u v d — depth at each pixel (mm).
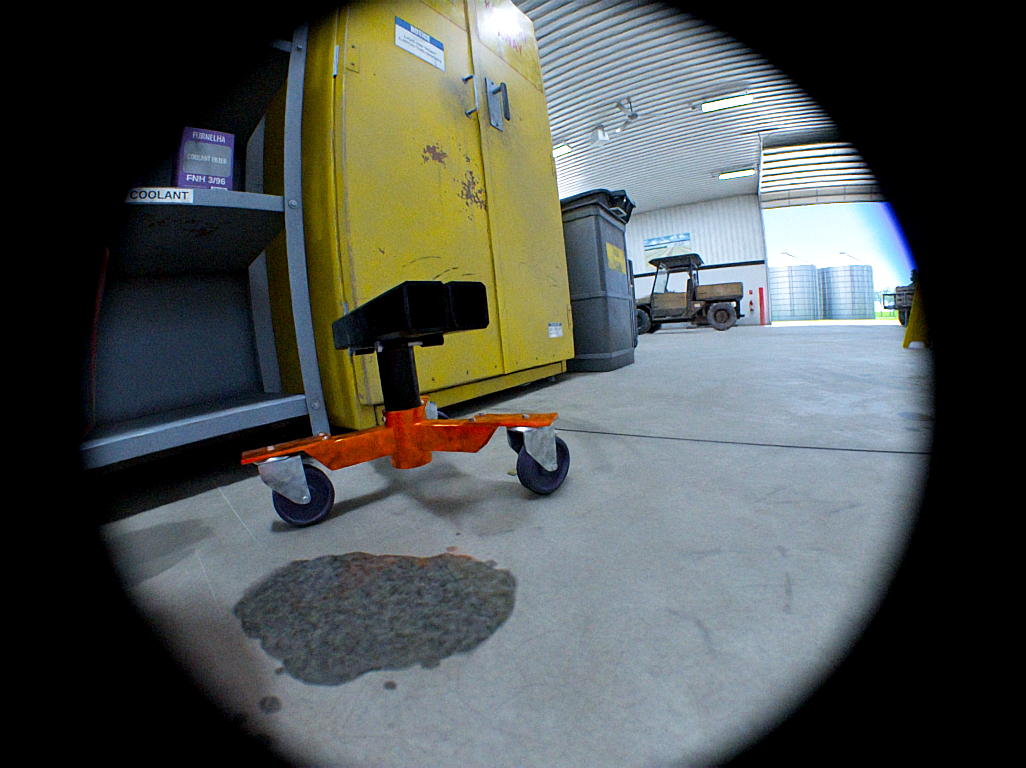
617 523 313
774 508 286
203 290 734
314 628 202
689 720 120
